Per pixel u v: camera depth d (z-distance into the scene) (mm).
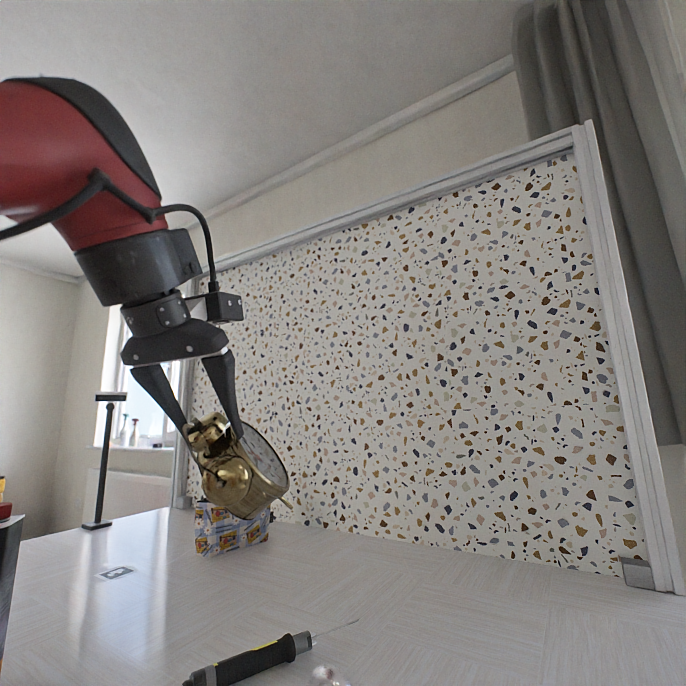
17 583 707
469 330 886
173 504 1302
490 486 804
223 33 1462
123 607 604
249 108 1817
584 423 733
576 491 721
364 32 1473
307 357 1140
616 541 677
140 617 571
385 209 1037
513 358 823
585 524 705
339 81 1684
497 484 798
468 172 924
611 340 700
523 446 783
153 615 576
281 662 443
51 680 435
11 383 3318
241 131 1960
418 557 784
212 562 787
